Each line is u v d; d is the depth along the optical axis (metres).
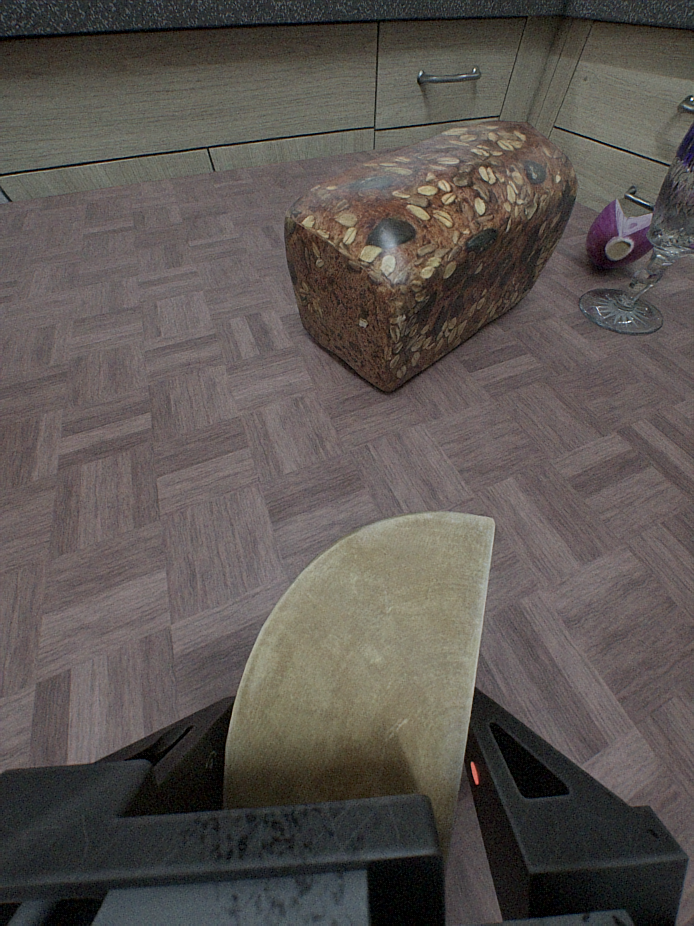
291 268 0.230
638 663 0.152
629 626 0.161
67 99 0.503
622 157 0.661
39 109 0.499
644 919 0.059
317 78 0.598
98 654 0.155
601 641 0.158
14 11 0.410
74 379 0.261
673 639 0.158
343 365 0.269
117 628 0.161
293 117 0.629
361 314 0.198
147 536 0.188
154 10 0.452
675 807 0.126
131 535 0.188
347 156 0.582
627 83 0.613
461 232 0.179
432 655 0.087
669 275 0.350
